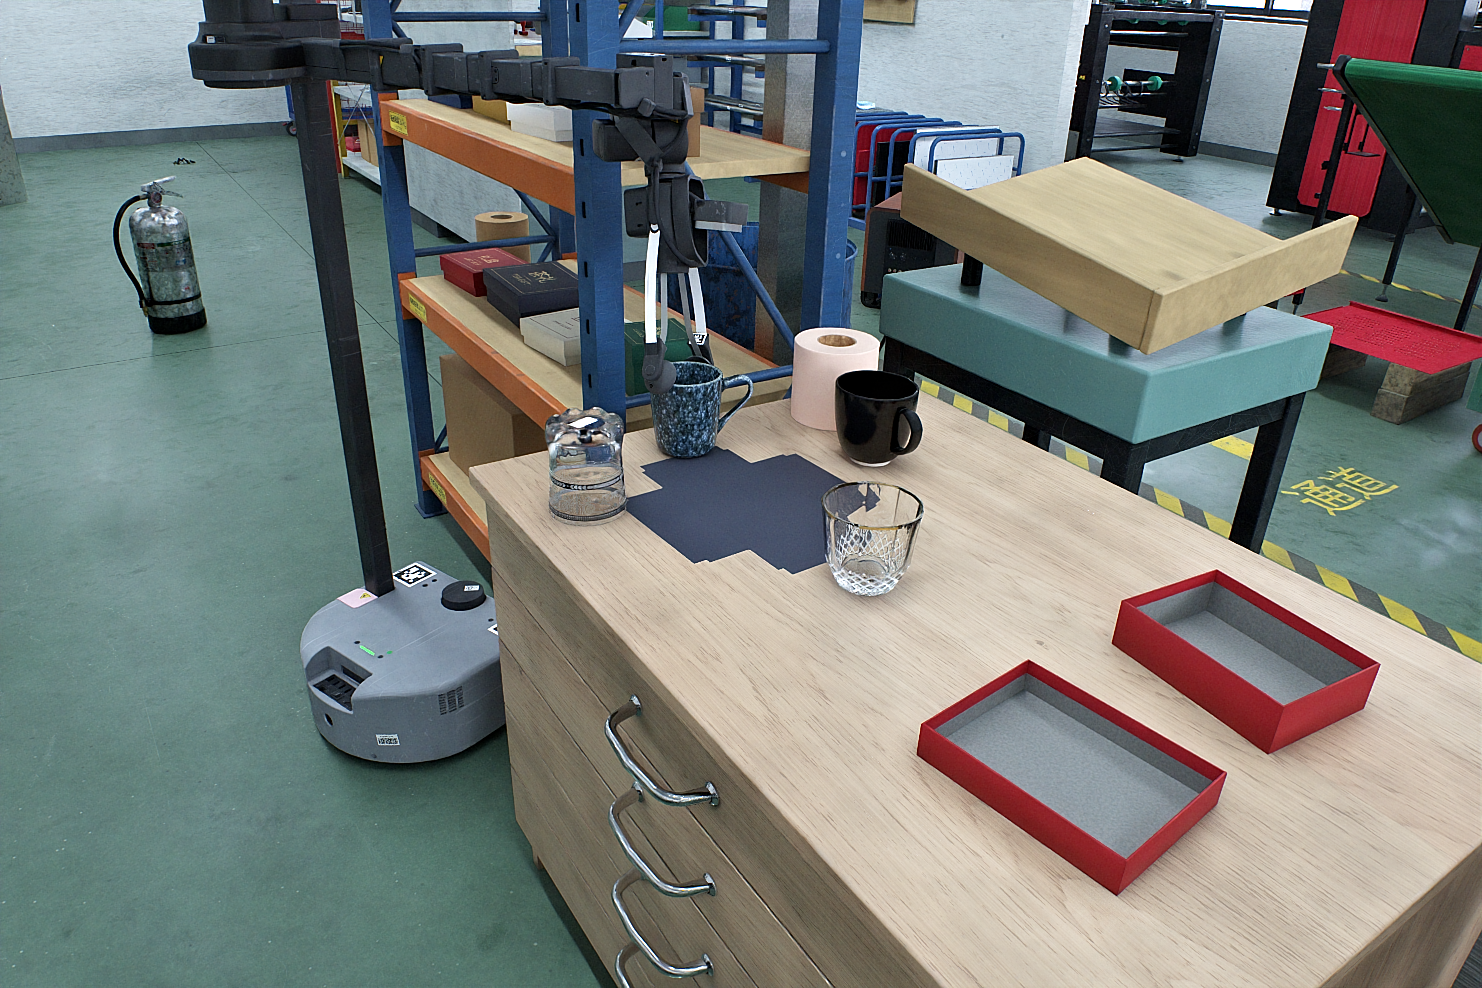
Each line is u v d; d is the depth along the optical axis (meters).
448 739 1.574
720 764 0.756
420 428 2.243
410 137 1.811
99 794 1.514
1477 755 0.756
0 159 5.148
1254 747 0.761
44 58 6.574
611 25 1.162
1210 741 0.766
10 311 3.608
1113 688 0.822
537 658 1.128
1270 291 1.361
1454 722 0.792
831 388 1.249
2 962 1.244
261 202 5.369
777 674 0.827
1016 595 0.944
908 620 0.902
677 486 1.123
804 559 0.991
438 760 1.615
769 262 1.722
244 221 4.960
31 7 6.427
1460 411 3.153
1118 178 1.687
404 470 2.540
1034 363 1.424
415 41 4.378
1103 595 0.949
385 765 1.600
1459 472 2.733
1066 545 1.032
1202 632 0.894
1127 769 0.733
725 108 6.463
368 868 1.413
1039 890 0.635
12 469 2.478
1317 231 1.355
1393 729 0.783
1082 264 1.315
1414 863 0.658
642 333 1.533
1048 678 0.792
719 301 2.176
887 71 5.656
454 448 2.210
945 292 1.566
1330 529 2.411
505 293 1.837
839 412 1.162
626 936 1.084
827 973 0.712
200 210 5.168
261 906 1.346
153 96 7.006
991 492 1.134
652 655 0.845
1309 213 5.739
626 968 1.111
